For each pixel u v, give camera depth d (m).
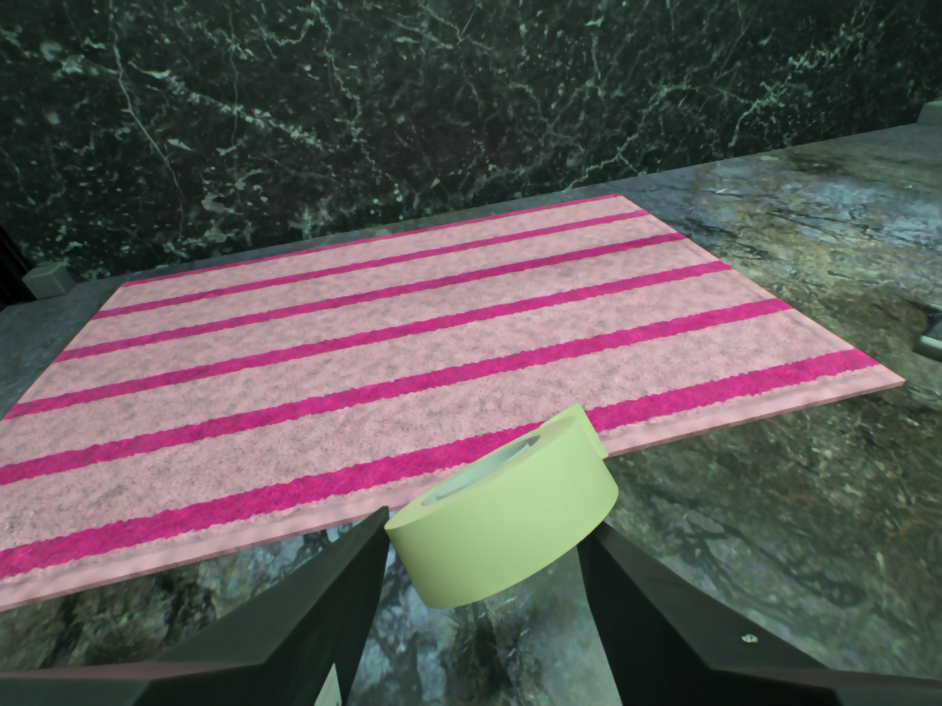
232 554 0.226
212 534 0.231
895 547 0.195
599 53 0.520
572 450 0.098
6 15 0.390
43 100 0.427
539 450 0.093
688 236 0.455
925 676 0.159
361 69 0.473
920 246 0.392
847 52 0.590
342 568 0.088
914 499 0.211
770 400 0.264
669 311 0.346
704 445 0.248
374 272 0.455
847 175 0.540
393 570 0.210
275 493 0.248
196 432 0.294
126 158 0.468
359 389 0.311
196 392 0.328
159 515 0.244
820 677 0.052
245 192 0.513
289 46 0.448
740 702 0.056
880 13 0.572
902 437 0.239
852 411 0.256
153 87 0.441
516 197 0.593
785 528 0.207
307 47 0.452
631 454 0.249
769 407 0.260
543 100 0.534
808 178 0.545
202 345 0.379
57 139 0.446
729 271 0.384
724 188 0.548
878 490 0.217
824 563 0.193
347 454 0.265
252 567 0.219
